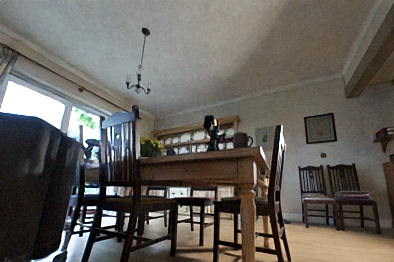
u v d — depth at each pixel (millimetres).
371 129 2719
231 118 3666
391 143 2571
